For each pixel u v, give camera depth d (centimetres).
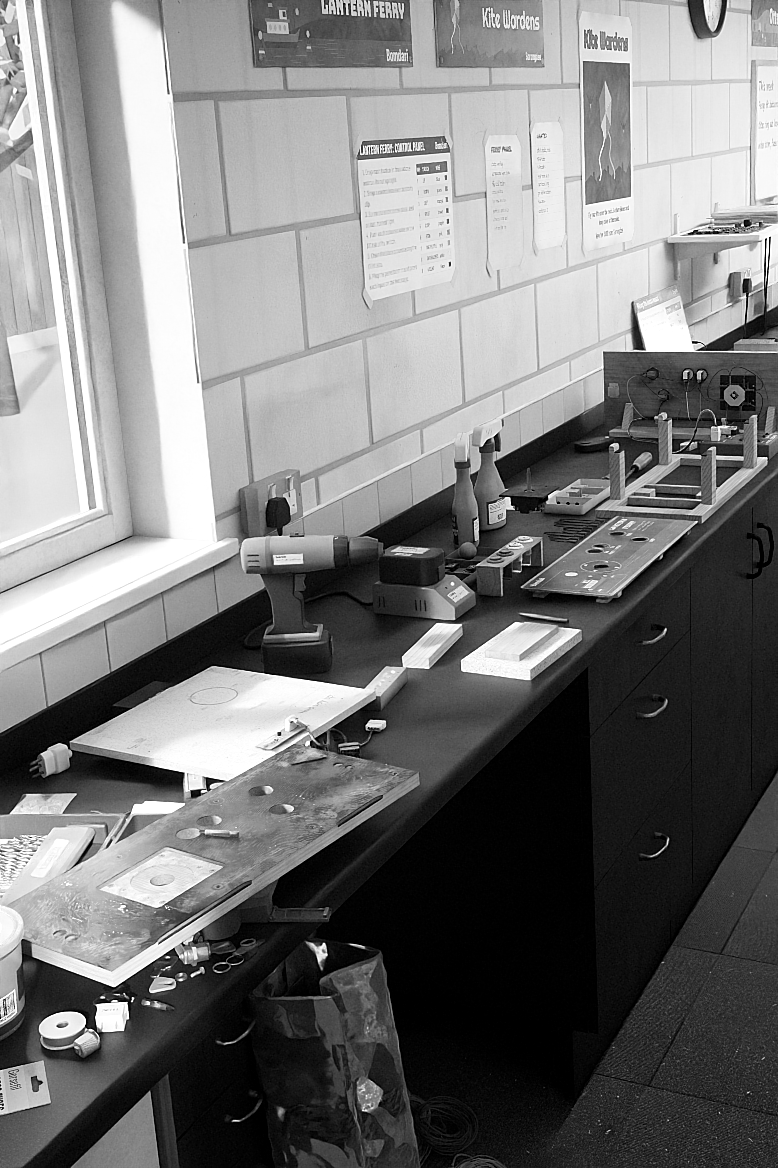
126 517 263.0
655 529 306.9
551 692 235.5
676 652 302.5
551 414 389.8
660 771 298.8
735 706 348.8
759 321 570.9
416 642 256.1
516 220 361.5
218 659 254.1
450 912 282.9
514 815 270.6
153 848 175.6
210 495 255.6
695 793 323.4
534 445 379.4
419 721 222.3
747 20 529.1
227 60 250.2
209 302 250.7
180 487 257.9
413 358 319.0
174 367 251.5
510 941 278.7
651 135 446.0
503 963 280.8
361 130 291.9
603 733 265.8
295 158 271.2
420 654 244.8
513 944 278.6
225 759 204.5
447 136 324.8
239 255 257.6
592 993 274.1
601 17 401.5
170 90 237.0
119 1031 150.0
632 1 422.9
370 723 220.4
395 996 320.0
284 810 185.2
